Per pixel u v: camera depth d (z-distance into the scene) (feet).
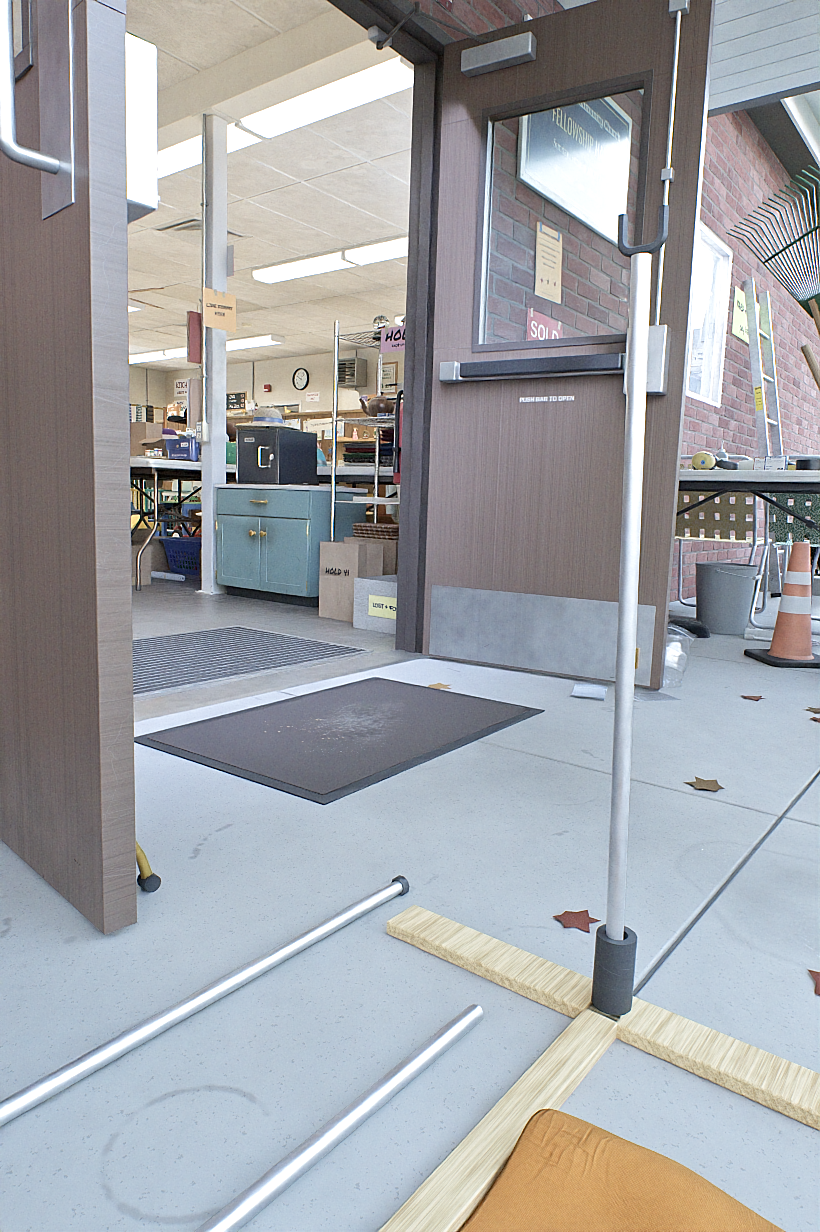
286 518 13.410
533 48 7.927
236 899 3.631
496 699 7.549
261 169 17.540
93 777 3.178
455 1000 2.950
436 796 4.999
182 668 8.372
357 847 4.223
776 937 3.468
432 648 9.322
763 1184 2.179
